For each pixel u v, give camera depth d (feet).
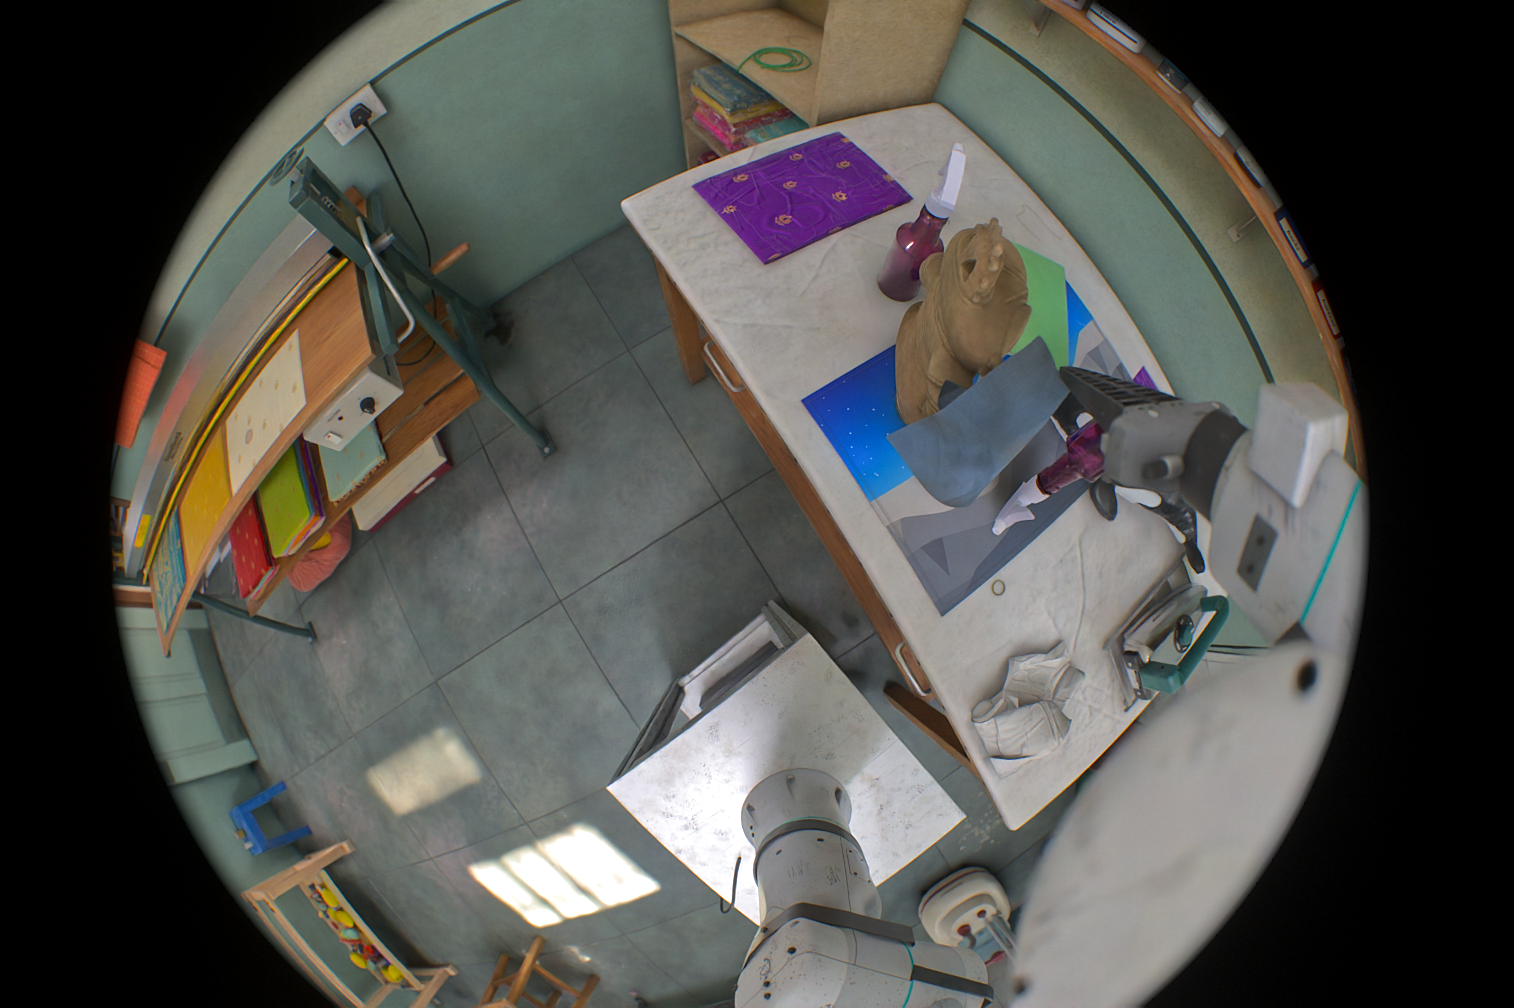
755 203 2.154
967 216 2.198
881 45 1.722
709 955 4.257
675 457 4.794
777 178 2.182
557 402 4.847
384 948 3.385
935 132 2.270
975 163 2.247
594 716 4.556
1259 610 0.378
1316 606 0.243
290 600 4.620
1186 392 2.039
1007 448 1.376
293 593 4.630
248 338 1.736
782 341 2.109
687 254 2.153
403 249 2.389
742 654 4.138
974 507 2.034
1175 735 0.181
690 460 4.791
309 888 3.423
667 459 4.792
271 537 3.261
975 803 4.456
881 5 1.372
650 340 4.909
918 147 2.250
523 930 4.249
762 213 2.146
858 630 4.646
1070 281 2.170
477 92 2.304
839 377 2.084
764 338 2.110
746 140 3.487
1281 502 0.329
